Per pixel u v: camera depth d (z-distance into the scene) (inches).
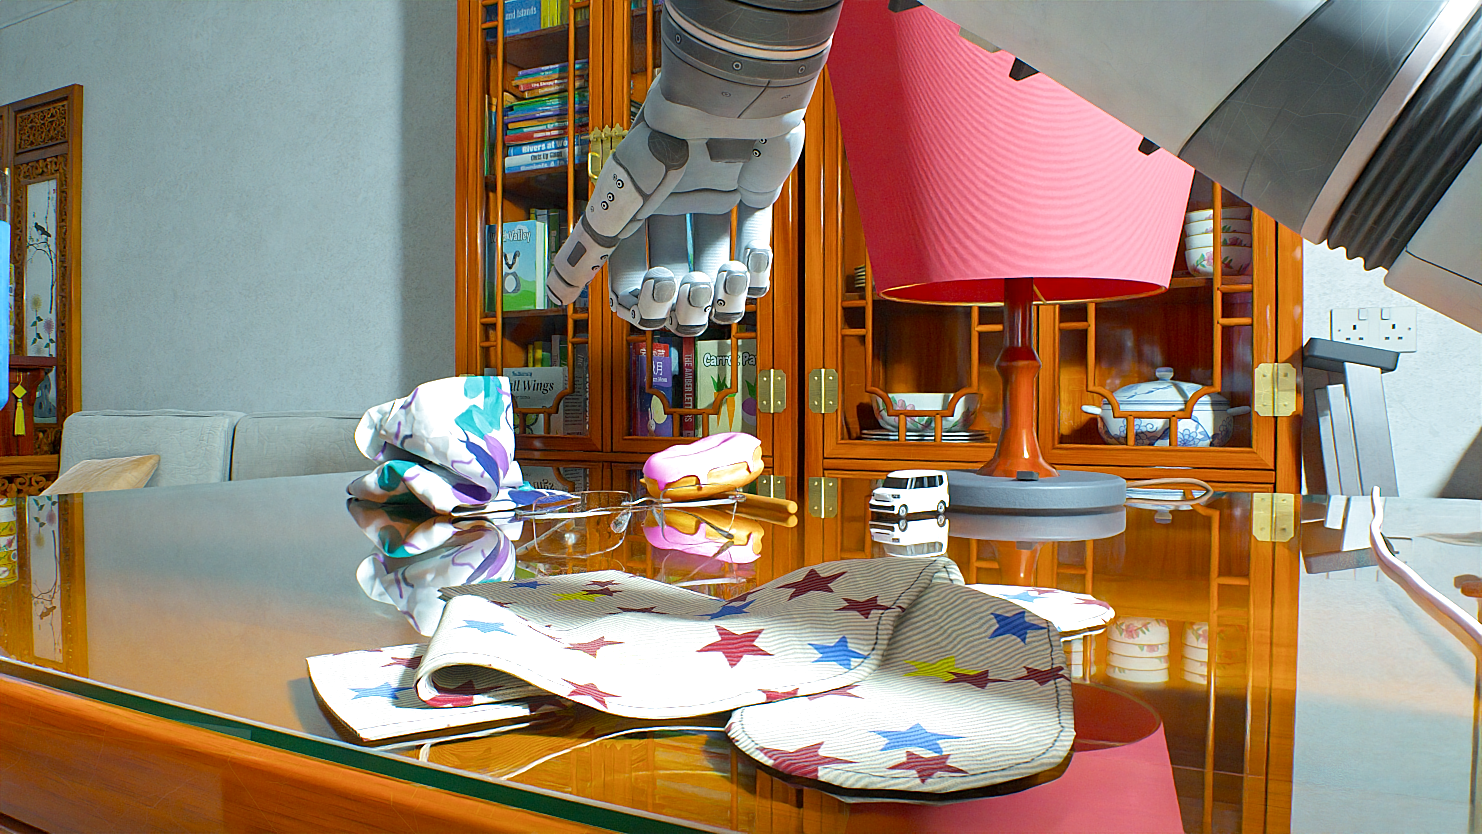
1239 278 66.17
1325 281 76.44
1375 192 8.60
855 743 9.30
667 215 17.73
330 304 125.32
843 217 78.17
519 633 11.66
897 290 35.79
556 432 92.34
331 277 125.17
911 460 76.47
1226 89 8.99
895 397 79.68
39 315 153.28
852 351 84.53
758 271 16.86
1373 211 8.65
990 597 13.23
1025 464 31.97
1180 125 9.62
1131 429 68.48
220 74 134.67
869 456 76.94
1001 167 27.92
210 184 135.83
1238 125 9.09
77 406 148.89
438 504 28.72
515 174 93.29
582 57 97.95
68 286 148.38
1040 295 35.82
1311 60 8.41
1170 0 9.03
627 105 86.52
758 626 12.46
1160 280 29.86
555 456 90.28
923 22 28.04
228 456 123.35
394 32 119.77
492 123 96.46
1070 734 9.55
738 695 10.58
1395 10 8.05
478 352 94.12
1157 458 67.64
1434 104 8.03
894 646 12.48
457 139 94.89
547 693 10.62
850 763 8.79
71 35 151.35
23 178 154.67
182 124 138.56
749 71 13.56
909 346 90.39
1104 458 69.20
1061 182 27.72
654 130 15.30
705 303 16.61
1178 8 9.00
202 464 123.38
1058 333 70.57
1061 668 11.56
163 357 141.15
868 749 9.13
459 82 94.69
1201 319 79.43
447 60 116.00
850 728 9.72
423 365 118.35
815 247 78.63
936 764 8.72
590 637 12.79
